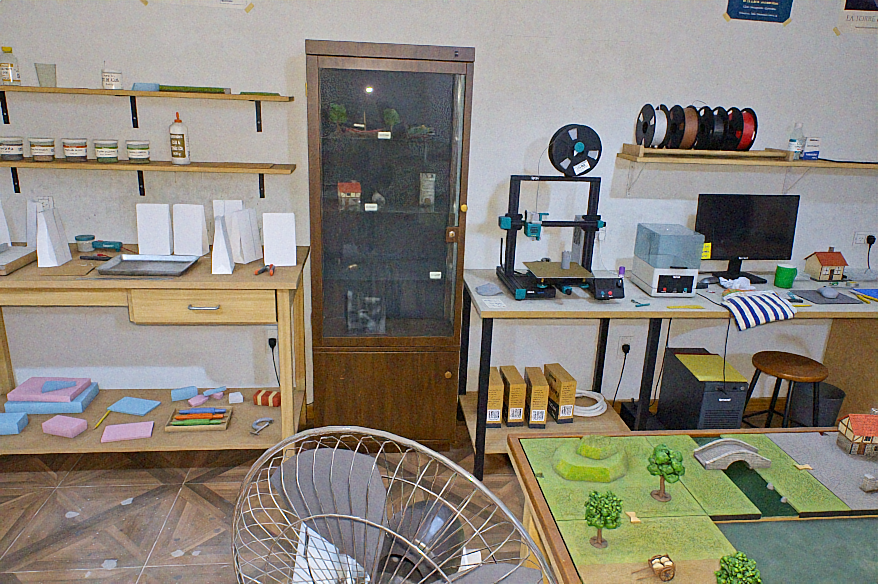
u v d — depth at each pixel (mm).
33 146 2500
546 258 2906
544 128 2854
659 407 3170
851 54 2902
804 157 2931
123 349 2948
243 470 2689
